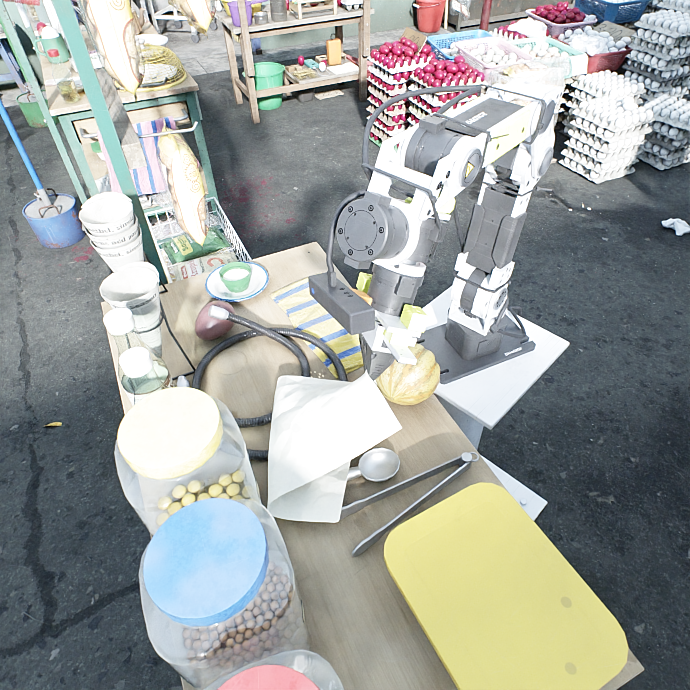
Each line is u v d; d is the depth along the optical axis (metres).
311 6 3.261
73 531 1.423
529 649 0.483
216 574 0.400
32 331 1.992
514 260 2.266
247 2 2.957
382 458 0.710
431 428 0.754
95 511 1.464
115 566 1.354
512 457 1.567
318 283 0.611
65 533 1.419
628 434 1.619
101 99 0.823
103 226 0.773
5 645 1.227
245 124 3.338
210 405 0.516
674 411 1.679
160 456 0.475
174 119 1.754
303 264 1.038
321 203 2.630
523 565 0.537
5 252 2.367
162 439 0.488
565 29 3.193
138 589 1.312
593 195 2.646
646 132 2.624
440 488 0.675
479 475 0.698
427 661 0.545
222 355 0.864
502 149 0.600
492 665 0.474
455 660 0.476
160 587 0.393
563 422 1.655
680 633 1.223
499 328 0.915
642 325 1.965
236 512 0.435
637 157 2.899
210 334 0.857
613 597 1.282
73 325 2.013
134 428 0.498
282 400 0.721
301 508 0.649
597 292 2.105
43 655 1.211
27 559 1.370
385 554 0.547
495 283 0.816
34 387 1.792
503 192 0.787
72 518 1.450
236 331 0.904
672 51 2.745
